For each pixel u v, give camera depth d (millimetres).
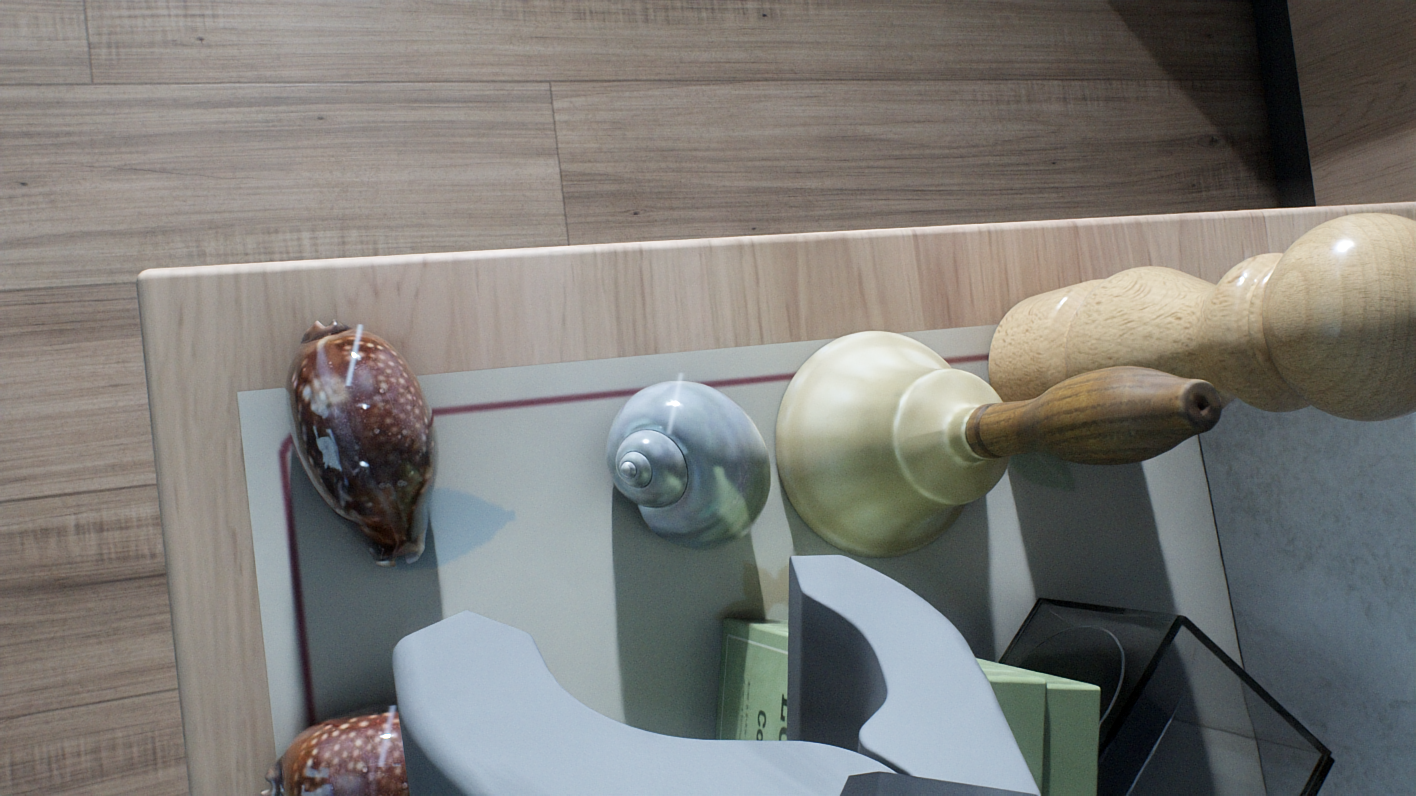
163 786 1037
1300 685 447
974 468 370
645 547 393
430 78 1162
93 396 1040
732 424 370
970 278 445
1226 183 1499
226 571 349
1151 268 396
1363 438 403
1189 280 382
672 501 371
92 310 1044
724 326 409
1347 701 428
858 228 1313
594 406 391
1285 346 315
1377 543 405
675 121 1248
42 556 1017
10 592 1007
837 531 409
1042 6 1421
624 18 1236
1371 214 315
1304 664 444
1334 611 427
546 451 384
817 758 174
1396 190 1336
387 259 372
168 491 345
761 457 376
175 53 1083
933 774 171
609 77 1226
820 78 1311
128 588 1038
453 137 1165
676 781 170
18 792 999
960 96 1372
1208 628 471
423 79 1159
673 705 393
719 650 400
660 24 1249
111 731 1026
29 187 1034
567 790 169
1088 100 1434
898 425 370
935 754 175
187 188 1078
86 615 1026
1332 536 422
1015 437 335
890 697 188
